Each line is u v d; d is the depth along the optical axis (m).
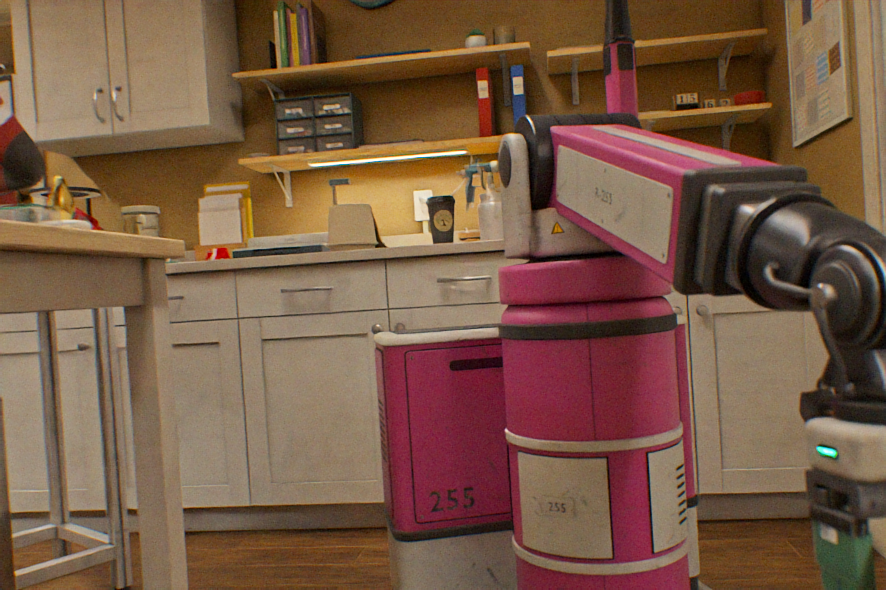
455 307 2.452
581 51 2.738
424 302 2.465
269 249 2.753
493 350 1.190
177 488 1.546
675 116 2.701
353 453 2.516
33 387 2.663
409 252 2.442
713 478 2.357
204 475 2.587
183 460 2.596
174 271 2.549
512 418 0.995
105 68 2.907
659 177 0.684
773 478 2.333
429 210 2.503
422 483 1.170
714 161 0.670
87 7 2.911
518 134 0.990
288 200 3.150
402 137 3.084
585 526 0.922
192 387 2.585
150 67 2.891
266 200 3.166
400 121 3.084
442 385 1.175
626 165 0.749
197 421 2.586
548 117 0.982
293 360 2.536
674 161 0.690
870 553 0.474
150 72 2.891
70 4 2.928
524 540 0.981
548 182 0.961
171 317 2.581
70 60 2.934
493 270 2.433
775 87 2.768
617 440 0.916
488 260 2.434
